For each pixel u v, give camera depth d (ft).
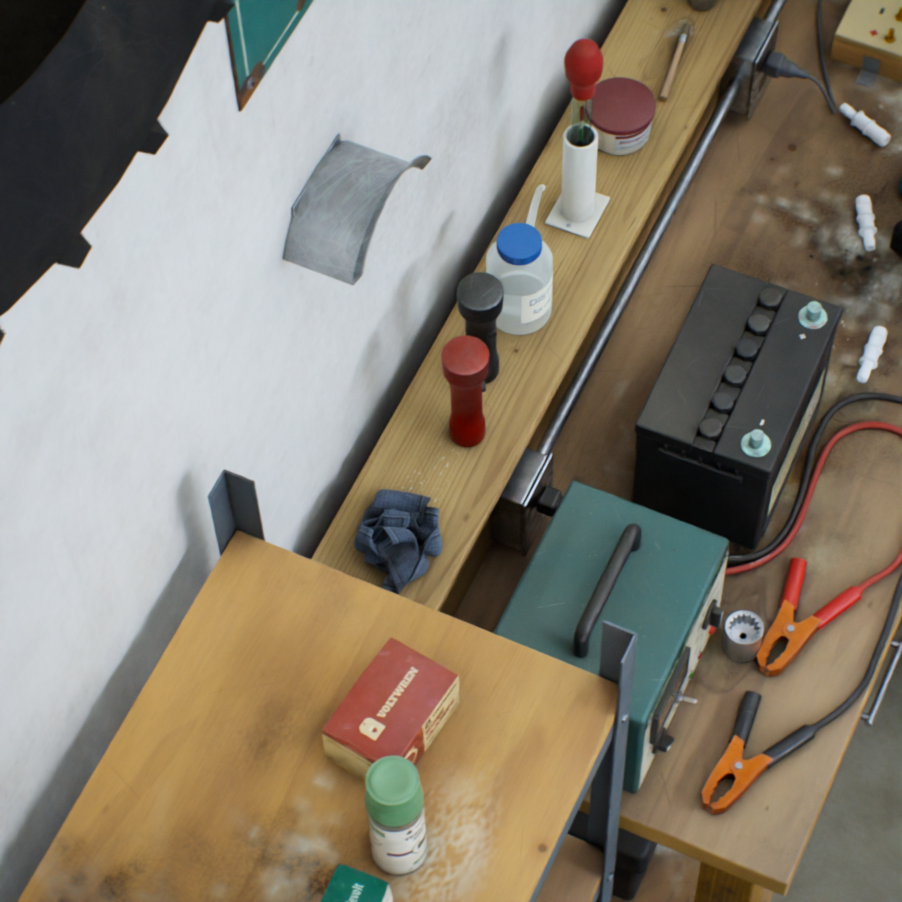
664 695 8.786
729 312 9.597
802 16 11.263
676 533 9.034
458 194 9.514
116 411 7.018
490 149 9.708
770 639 9.478
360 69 7.914
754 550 9.759
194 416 7.640
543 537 9.043
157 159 6.633
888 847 12.212
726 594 9.655
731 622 9.418
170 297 7.088
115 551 7.420
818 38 11.171
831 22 11.240
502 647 7.750
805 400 9.555
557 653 8.780
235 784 7.517
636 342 10.309
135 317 6.895
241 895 7.323
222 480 7.708
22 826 7.526
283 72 7.280
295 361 8.379
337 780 7.517
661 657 8.762
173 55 4.705
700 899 9.669
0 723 7.050
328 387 8.842
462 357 8.882
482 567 9.745
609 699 7.644
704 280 9.686
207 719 7.638
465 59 8.952
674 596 8.893
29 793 7.479
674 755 9.289
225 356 7.706
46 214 4.452
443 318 9.969
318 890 7.326
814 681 9.443
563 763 7.531
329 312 8.535
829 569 9.705
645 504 9.816
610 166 10.046
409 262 9.226
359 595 7.862
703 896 9.629
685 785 9.222
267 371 8.141
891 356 10.242
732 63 10.591
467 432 9.236
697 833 9.117
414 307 9.512
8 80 4.868
